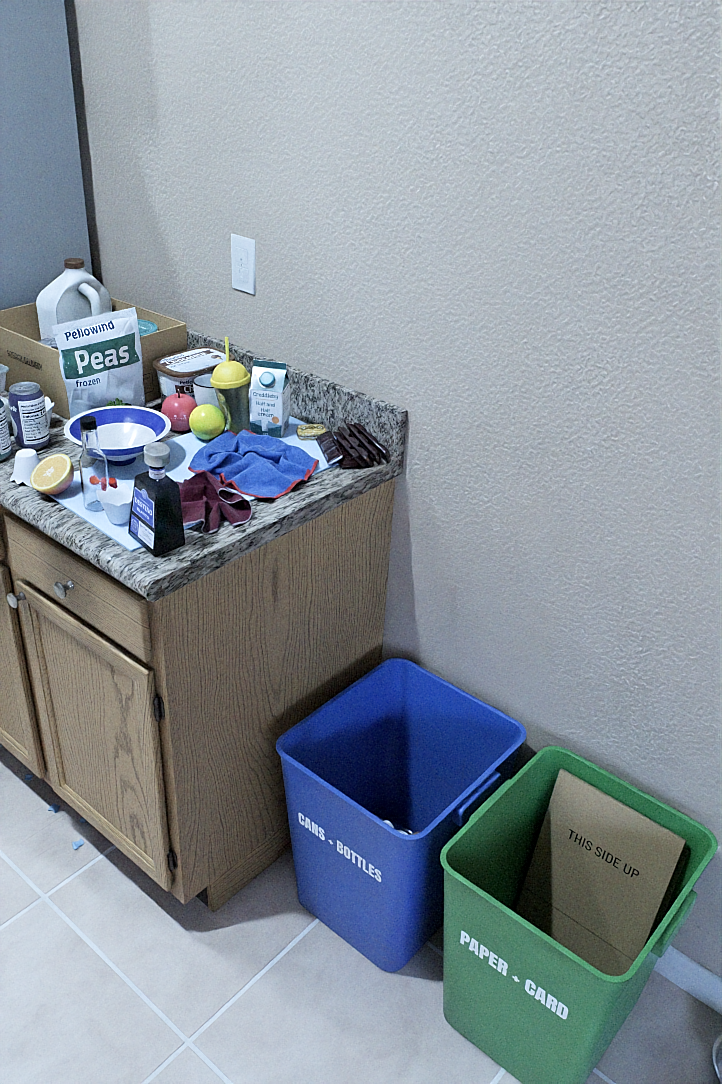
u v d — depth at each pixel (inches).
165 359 77.59
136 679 62.79
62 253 85.33
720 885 68.23
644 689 66.08
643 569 62.39
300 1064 67.61
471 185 60.04
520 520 67.72
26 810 86.47
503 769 71.84
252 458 68.36
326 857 71.98
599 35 51.31
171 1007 70.83
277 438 74.13
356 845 68.00
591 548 64.53
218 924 77.17
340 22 61.91
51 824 85.22
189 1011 70.63
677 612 61.91
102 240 88.17
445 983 68.48
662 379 56.43
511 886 74.84
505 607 71.90
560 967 57.56
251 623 66.79
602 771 69.35
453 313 64.74
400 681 80.36
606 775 69.10
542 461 64.49
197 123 74.14
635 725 67.84
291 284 73.99
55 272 85.51
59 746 77.61
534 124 55.70
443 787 81.30
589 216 55.60
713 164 49.94
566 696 71.20
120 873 81.01
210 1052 68.04
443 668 79.21
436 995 72.72
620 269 55.57
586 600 66.50
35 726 79.86
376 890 68.95
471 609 74.39
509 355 63.01
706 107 49.10
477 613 74.12
